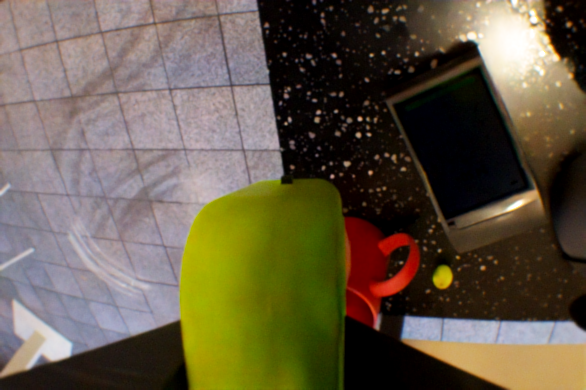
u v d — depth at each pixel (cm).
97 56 139.1
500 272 45.7
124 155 156.9
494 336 153.4
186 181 154.9
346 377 8.6
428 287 49.3
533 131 37.4
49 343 255.1
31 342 245.8
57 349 255.4
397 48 37.4
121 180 163.5
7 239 210.8
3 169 182.9
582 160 36.4
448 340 160.1
